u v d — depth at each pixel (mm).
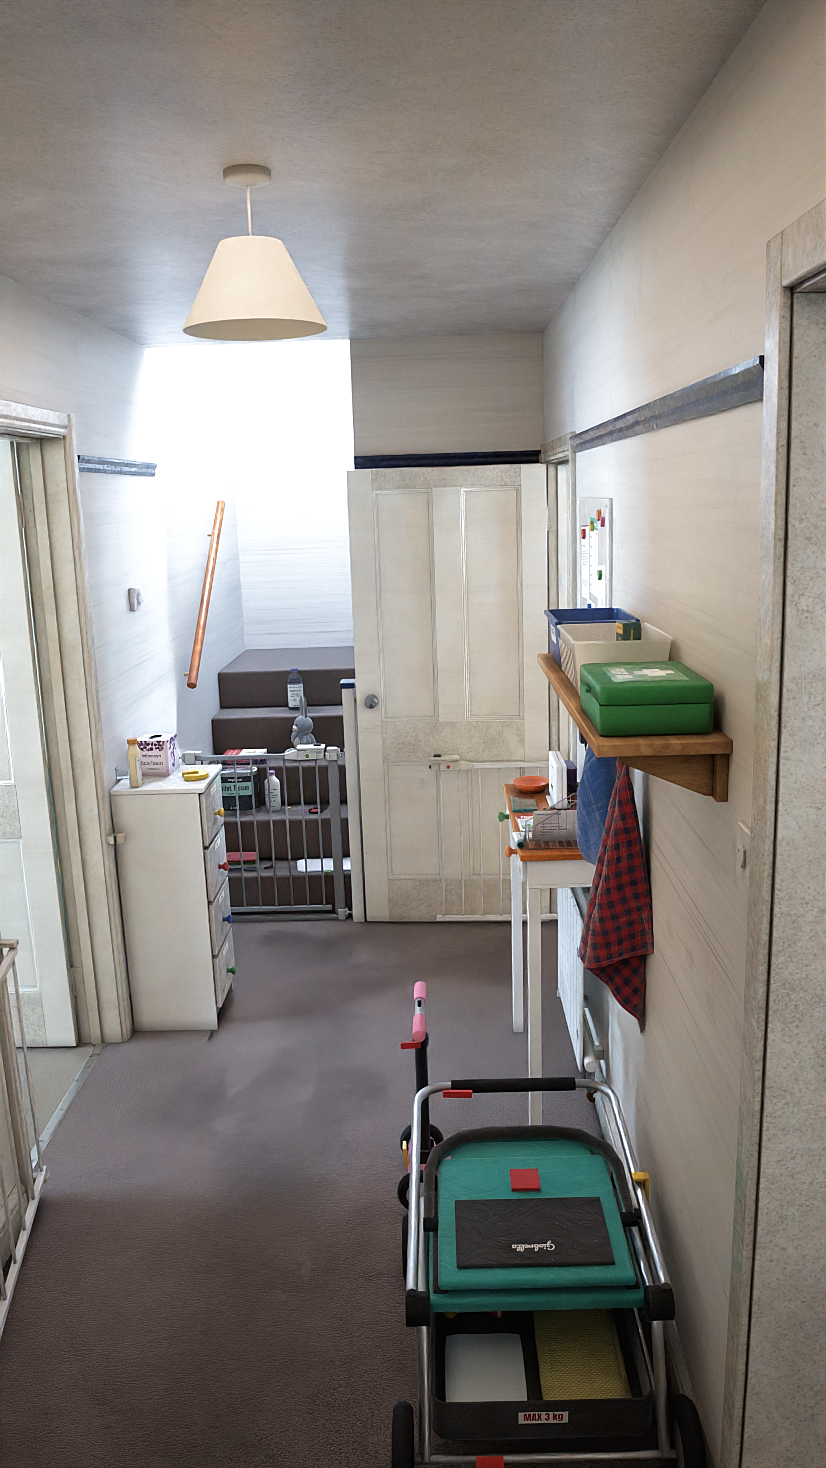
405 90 1614
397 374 4214
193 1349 2273
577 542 3362
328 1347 2270
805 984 1471
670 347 1969
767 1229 1554
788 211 1293
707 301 1694
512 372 4206
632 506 2408
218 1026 3722
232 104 1644
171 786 3541
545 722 4339
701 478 1777
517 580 4240
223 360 5763
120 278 2888
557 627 2192
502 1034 3604
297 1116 3157
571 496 3354
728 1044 1705
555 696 4356
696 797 1884
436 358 4199
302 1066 3440
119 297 3152
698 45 1469
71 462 3247
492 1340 2120
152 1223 2692
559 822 2833
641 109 1723
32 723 3353
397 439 4267
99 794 3448
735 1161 1674
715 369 1663
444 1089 2563
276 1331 2320
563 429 3622
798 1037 1488
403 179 2080
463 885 4451
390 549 4257
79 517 3292
